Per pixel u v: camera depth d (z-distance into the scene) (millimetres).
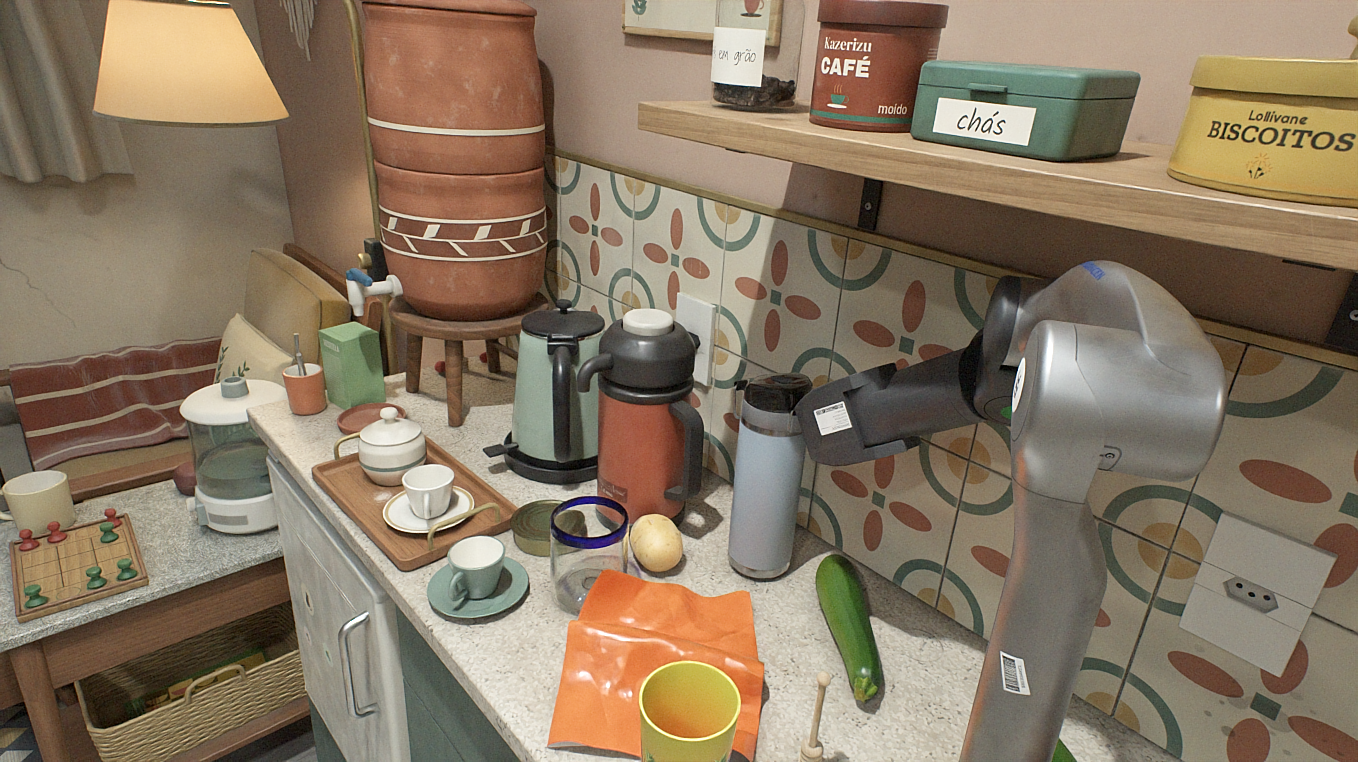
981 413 650
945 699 817
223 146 2291
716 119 688
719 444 1166
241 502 1439
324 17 1899
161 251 2278
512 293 1227
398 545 984
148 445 2065
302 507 1188
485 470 1165
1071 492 372
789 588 960
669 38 1063
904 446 731
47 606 1267
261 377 1854
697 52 1031
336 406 1320
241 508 1441
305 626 1367
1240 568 681
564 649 846
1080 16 691
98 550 1400
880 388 737
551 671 817
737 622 897
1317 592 646
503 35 1089
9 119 1879
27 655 1262
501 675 808
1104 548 771
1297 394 631
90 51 1973
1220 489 686
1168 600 739
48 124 1985
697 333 1131
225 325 2448
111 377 2110
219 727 1571
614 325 977
